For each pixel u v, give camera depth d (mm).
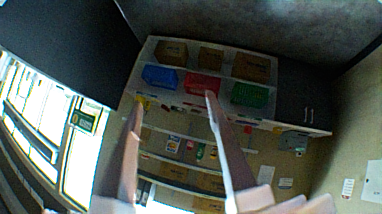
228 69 2145
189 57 2262
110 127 2066
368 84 891
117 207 60
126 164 85
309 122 1395
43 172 1994
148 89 2171
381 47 665
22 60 655
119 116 2104
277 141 1786
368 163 649
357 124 996
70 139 2138
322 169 1397
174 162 1571
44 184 1822
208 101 117
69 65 1158
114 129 2051
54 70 996
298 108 1459
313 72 1562
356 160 868
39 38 762
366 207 475
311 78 1542
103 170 1875
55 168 1920
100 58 1573
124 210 65
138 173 1620
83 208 1741
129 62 2196
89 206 57
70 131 2137
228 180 73
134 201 81
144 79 1950
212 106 111
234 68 1763
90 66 1446
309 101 1464
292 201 55
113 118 2103
